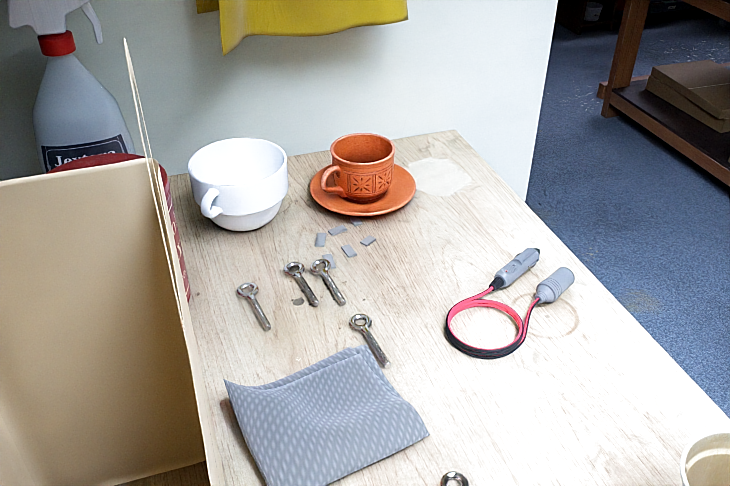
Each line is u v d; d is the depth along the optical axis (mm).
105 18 841
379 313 738
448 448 599
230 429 616
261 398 610
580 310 741
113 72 880
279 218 883
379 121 1049
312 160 1003
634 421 622
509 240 844
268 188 812
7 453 494
